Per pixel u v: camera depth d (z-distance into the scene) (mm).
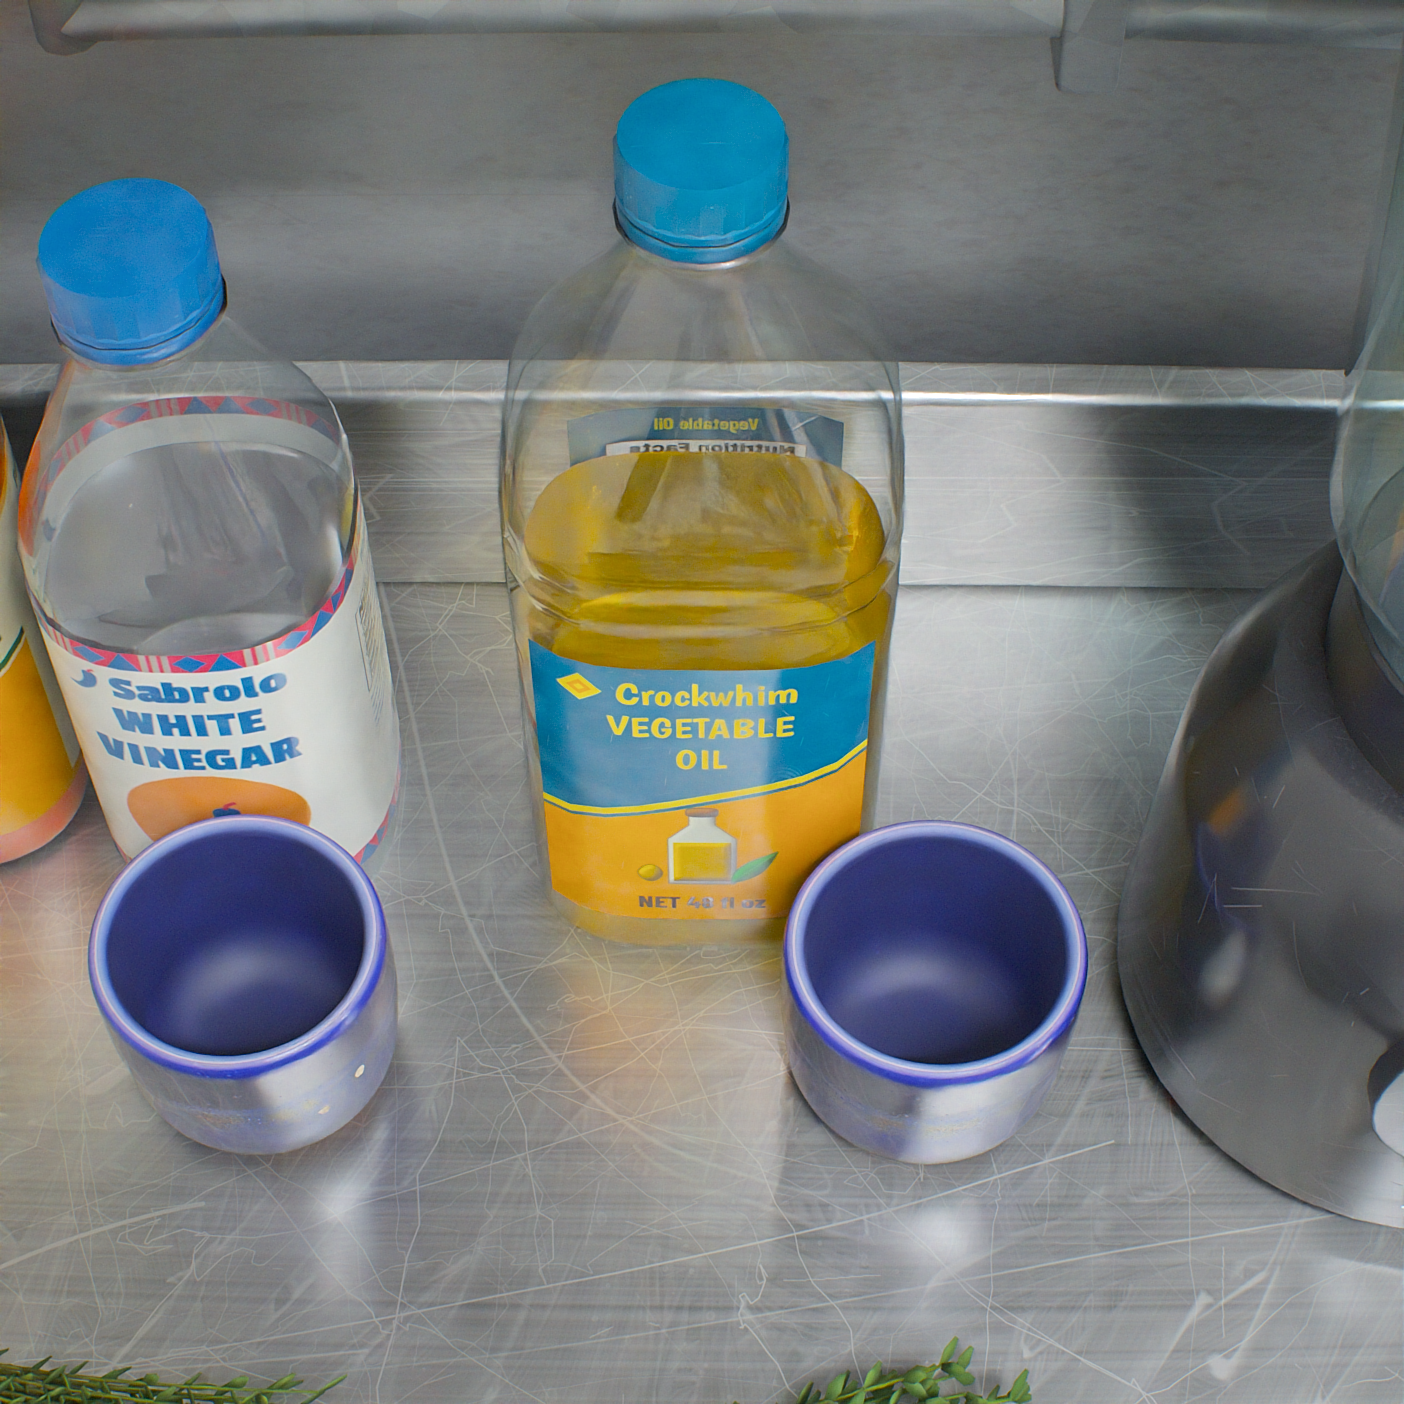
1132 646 815
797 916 683
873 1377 658
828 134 719
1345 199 734
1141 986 712
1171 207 739
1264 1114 677
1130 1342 685
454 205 743
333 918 723
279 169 732
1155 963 698
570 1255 701
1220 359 791
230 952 740
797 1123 723
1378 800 604
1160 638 816
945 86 704
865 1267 698
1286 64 693
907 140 721
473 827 779
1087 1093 727
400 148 725
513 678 810
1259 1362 680
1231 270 759
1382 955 613
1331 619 622
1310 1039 642
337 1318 691
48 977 751
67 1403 661
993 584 826
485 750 795
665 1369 682
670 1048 737
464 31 660
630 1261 700
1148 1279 695
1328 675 622
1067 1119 723
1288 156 721
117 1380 661
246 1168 716
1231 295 768
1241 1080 676
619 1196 711
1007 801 783
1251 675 643
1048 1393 677
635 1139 721
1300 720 620
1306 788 617
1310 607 637
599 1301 693
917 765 790
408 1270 699
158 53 696
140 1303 693
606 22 656
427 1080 731
